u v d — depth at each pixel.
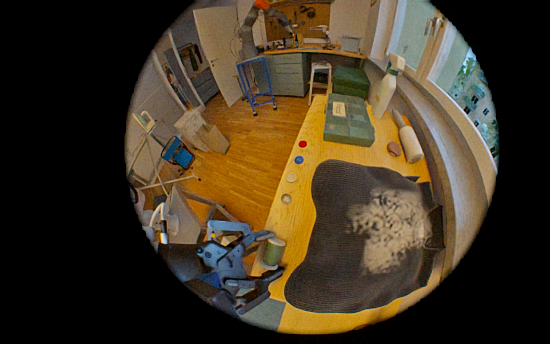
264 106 1.780
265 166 1.125
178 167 1.019
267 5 0.558
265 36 1.368
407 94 0.338
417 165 0.232
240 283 0.050
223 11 0.611
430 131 0.210
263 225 0.780
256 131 1.426
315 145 0.272
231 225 0.099
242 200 0.896
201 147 1.100
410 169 0.227
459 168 0.133
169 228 0.166
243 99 1.953
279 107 1.740
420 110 0.270
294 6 0.868
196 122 0.935
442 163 0.154
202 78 1.662
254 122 1.538
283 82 1.632
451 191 0.109
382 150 0.263
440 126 0.229
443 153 0.163
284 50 1.164
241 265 0.073
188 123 0.818
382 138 0.288
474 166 0.108
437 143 0.182
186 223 0.254
